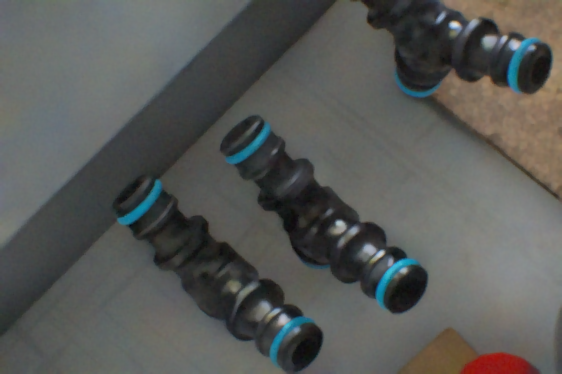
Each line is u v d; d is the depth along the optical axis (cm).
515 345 36.5
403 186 37.8
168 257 31.7
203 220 32.1
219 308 32.0
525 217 37.4
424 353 34.7
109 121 31.1
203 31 31.7
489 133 37.7
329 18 39.2
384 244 32.7
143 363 36.5
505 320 36.6
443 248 37.2
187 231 31.8
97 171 32.1
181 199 37.8
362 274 31.0
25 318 36.9
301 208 32.3
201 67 32.7
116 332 36.8
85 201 33.3
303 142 38.2
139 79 31.4
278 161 31.9
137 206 31.0
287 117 38.4
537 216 37.4
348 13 39.2
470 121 37.8
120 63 31.5
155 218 31.3
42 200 30.6
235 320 31.3
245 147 31.4
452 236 37.3
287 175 32.1
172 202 31.6
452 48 32.9
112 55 31.6
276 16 34.9
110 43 31.7
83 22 31.8
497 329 36.6
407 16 33.1
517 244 37.2
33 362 36.6
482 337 36.5
